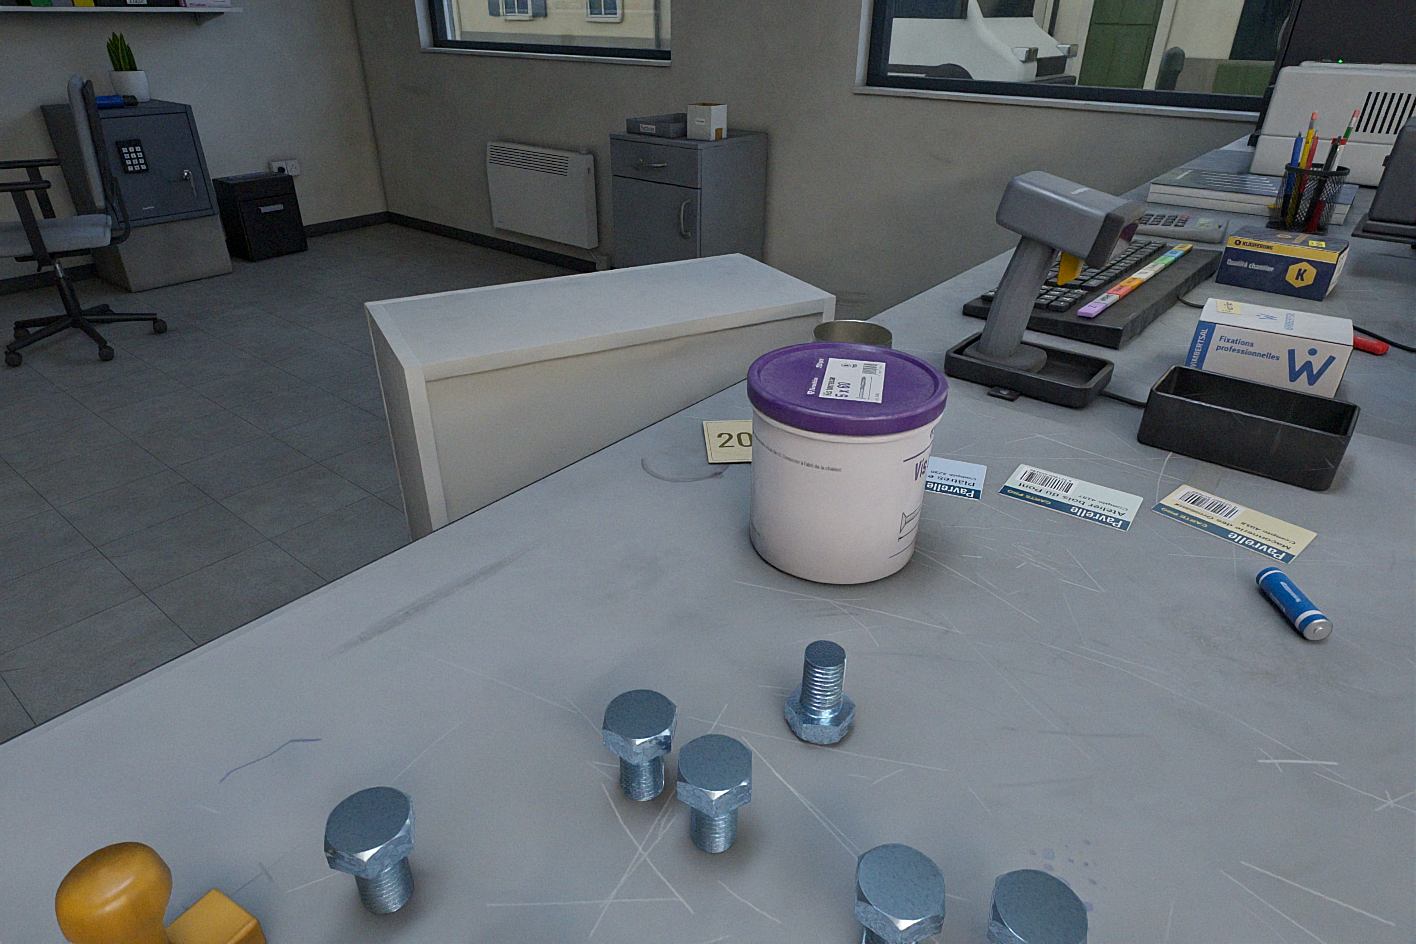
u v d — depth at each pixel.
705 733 0.395
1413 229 1.019
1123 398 0.726
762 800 0.362
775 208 3.516
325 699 0.413
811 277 3.530
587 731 0.396
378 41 4.775
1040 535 0.547
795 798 0.363
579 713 0.406
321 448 2.639
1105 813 0.358
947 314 0.942
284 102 4.689
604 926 0.312
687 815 0.355
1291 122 1.671
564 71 3.973
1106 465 0.632
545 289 1.547
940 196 3.052
